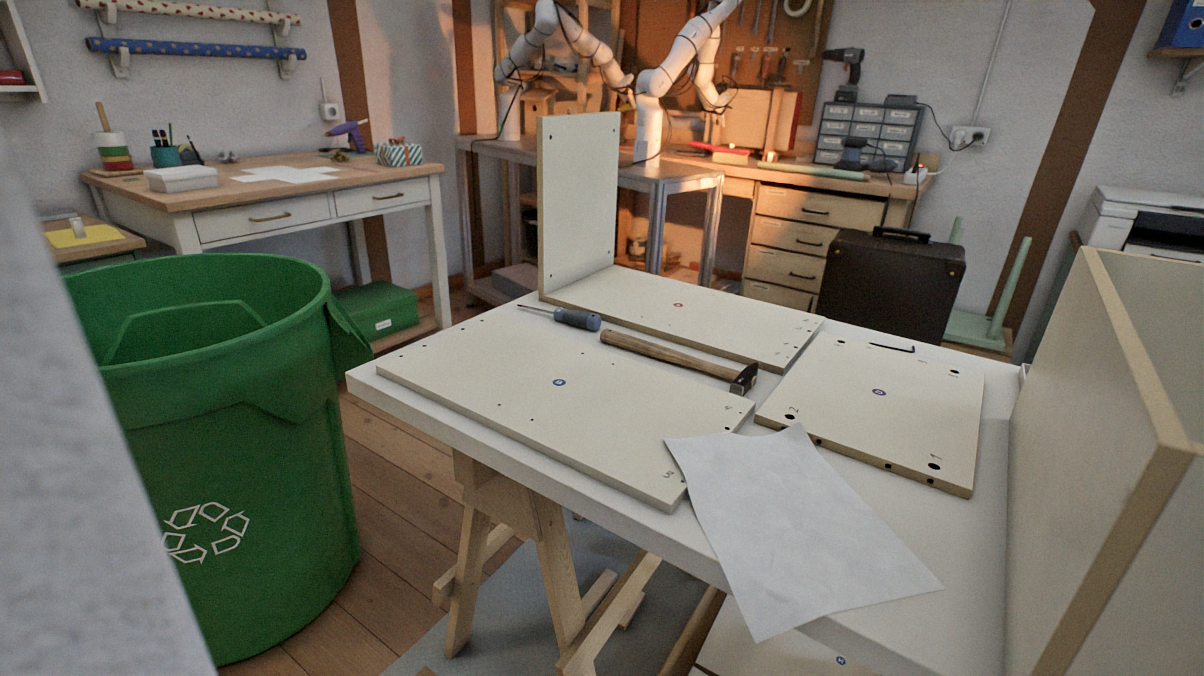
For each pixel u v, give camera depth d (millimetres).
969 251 2470
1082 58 2067
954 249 1898
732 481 710
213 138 2158
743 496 689
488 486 941
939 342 1880
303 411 1155
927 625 535
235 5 2103
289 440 1154
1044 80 2147
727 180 2436
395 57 2693
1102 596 380
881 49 2406
